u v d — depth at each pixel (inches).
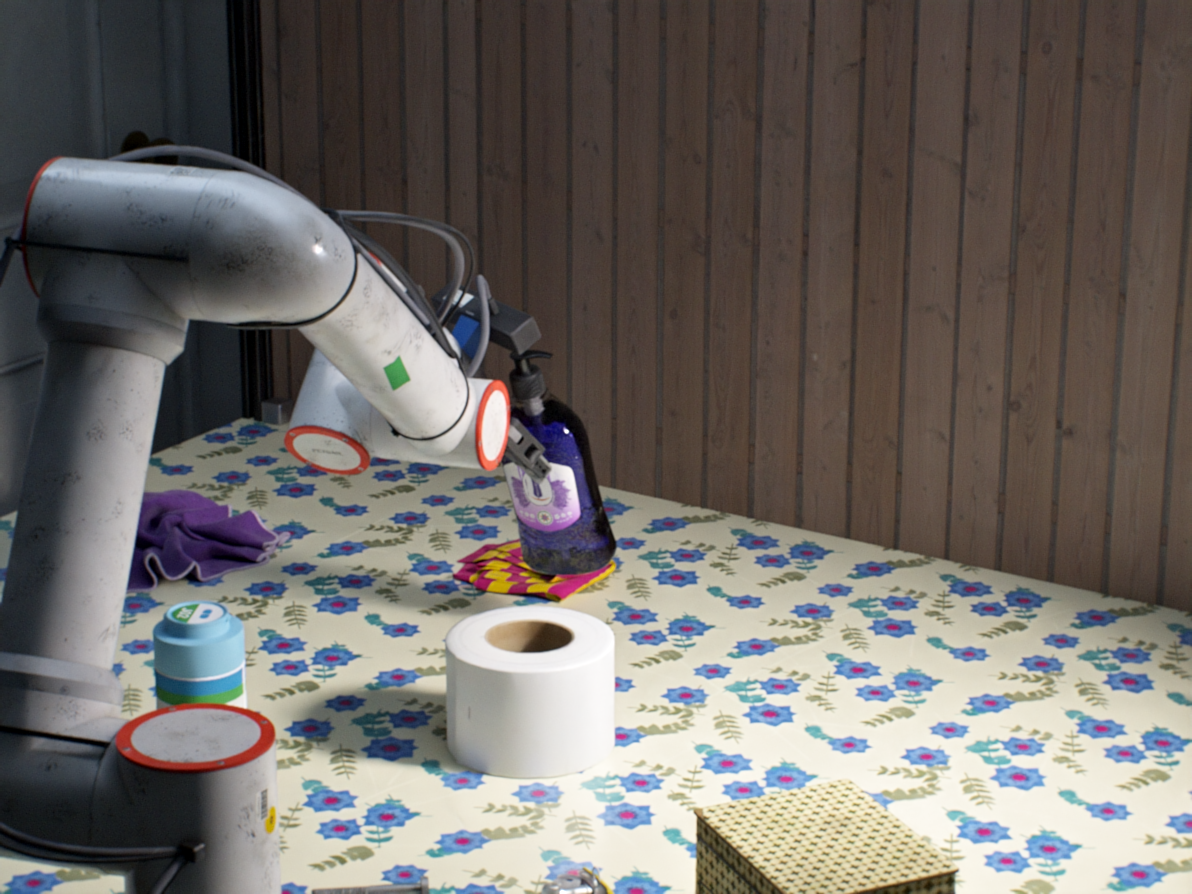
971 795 99.84
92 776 82.20
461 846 96.07
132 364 85.51
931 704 107.22
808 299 121.61
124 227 85.04
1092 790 100.24
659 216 124.55
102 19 154.48
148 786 81.09
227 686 99.73
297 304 85.62
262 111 134.79
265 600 116.98
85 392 85.02
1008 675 109.81
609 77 123.99
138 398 85.66
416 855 95.43
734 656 111.53
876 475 122.16
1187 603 115.84
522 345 105.18
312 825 97.54
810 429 123.32
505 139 127.87
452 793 99.92
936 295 118.23
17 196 151.89
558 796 99.71
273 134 135.03
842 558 121.62
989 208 115.83
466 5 127.03
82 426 84.87
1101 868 94.63
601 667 101.12
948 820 97.99
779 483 124.94
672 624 114.62
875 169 118.17
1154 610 116.12
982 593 117.85
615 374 128.11
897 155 117.44
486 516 126.44
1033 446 117.69
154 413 86.55
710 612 115.83
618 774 101.40
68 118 153.76
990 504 119.53
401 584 118.69
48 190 86.11
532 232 128.45
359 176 132.93
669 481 128.10
